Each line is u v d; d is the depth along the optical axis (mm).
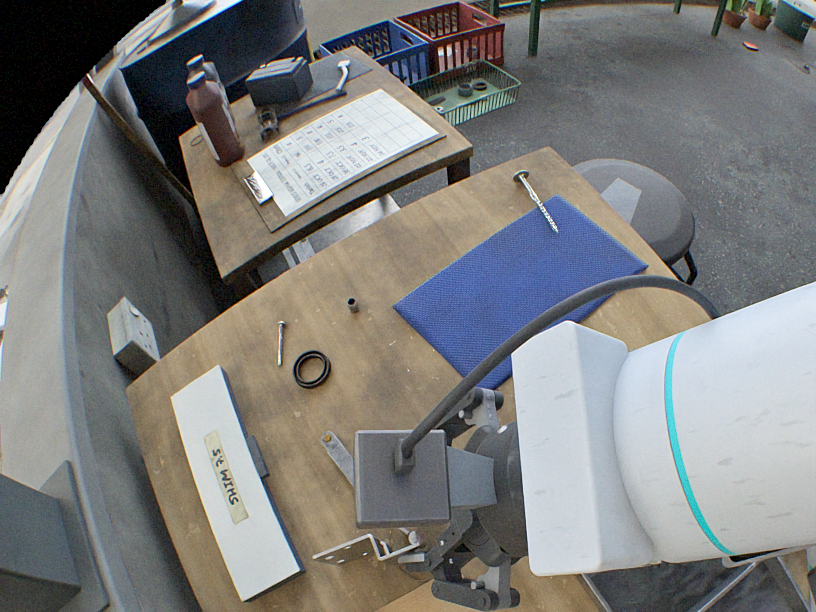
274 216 708
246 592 404
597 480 191
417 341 484
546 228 518
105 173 653
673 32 1892
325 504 444
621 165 1059
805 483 151
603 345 212
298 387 472
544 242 513
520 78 1682
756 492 165
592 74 1707
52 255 416
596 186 1036
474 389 331
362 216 1334
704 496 179
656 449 189
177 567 468
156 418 463
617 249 513
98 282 538
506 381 475
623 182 1041
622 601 423
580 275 503
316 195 717
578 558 191
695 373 180
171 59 706
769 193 1551
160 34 655
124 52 771
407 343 484
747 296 1421
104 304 544
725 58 1844
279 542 416
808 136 1691
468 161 786
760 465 160
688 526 191
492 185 537
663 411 187
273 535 417
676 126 1626
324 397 470
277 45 926
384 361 479
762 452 159
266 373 476
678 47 1835
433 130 755
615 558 190
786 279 1447
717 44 1893
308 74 777
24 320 391
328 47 1500
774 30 2115
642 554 201
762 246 1478
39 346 380
